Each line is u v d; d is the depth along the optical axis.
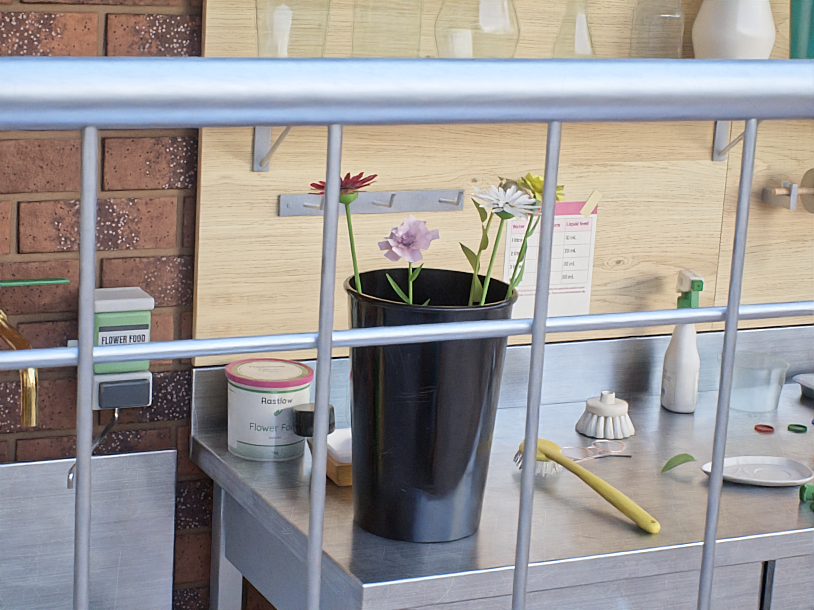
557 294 3.038
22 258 2.676
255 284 2.808
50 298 2.701
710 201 3.124
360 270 2.877
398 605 2.329
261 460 2.724
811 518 2.624
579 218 3.022
